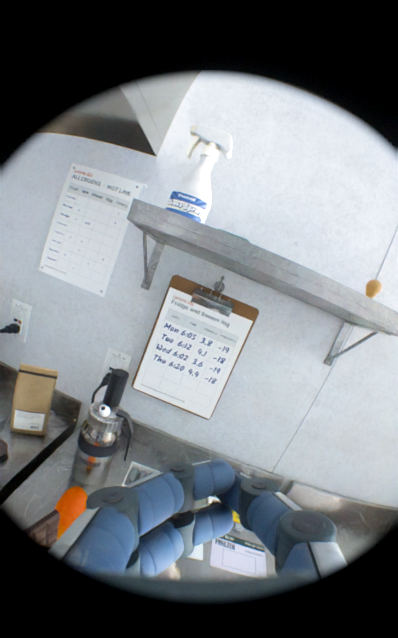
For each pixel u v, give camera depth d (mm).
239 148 503
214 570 381
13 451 463
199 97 481
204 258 519
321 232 527
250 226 536
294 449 639
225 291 569
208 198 431
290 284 388
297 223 527
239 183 519
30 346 634
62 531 319
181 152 513
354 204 508
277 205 523
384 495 655
